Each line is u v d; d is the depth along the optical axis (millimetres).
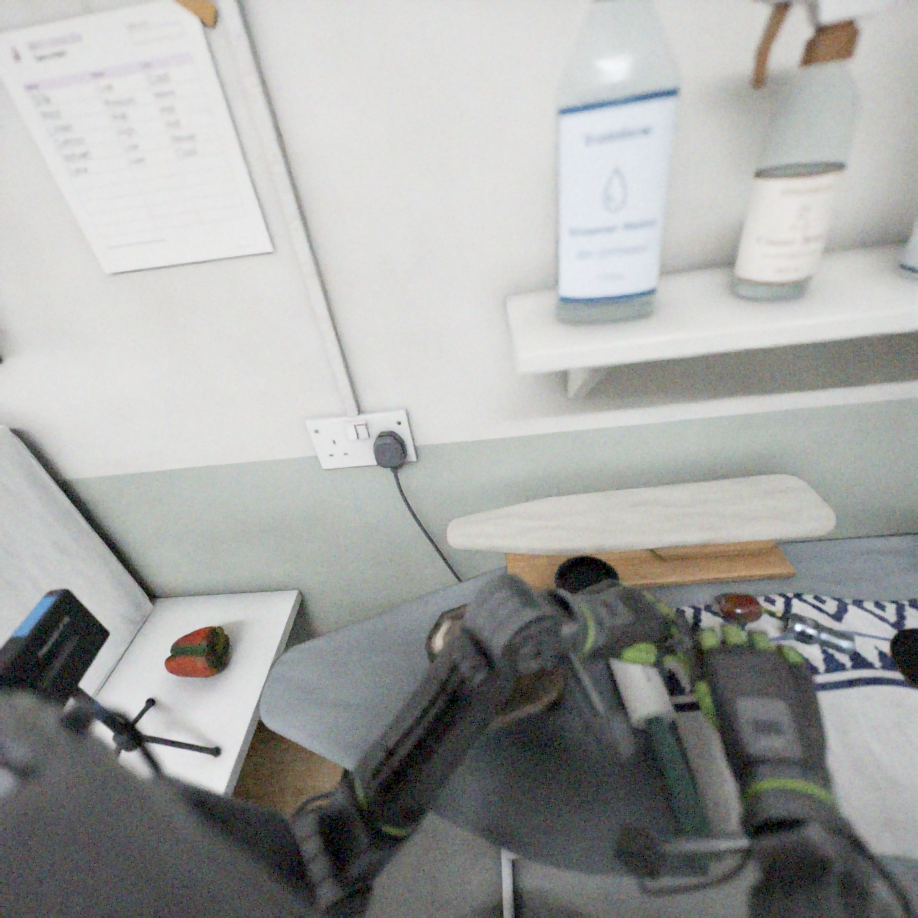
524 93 435
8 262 548
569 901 1046
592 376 463
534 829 456
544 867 1099
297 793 1038
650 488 664
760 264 401
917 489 681
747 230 403
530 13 403
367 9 406
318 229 512
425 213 498
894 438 633
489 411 637
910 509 704
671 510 624
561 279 418
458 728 377
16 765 179
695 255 510
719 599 626
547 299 505
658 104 330
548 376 603
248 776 1082
